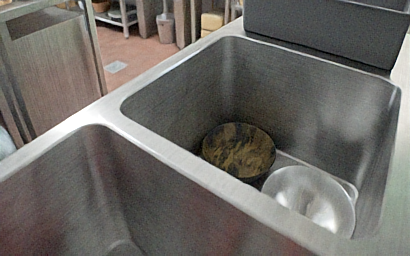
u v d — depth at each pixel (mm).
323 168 861
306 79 782
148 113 672
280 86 843
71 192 540
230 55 900
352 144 771
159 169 468
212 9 3015
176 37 3145
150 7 3372
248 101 939
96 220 617
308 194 751
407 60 733
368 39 678
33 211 478
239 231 401
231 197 390
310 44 780
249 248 403
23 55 1507
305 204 746
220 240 441
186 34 3102
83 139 532
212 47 829
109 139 540
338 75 722
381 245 327
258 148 945
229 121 1018
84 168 553
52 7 1930
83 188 563
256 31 868
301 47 791
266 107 904
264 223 362
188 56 748
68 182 528
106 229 652
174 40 3342
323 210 719
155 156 460
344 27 702
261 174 796
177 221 502
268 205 379
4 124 2158
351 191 801
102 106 570
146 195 537
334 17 706
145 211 569
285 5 773
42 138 491
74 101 1879
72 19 1695
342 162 812
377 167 585
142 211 578
